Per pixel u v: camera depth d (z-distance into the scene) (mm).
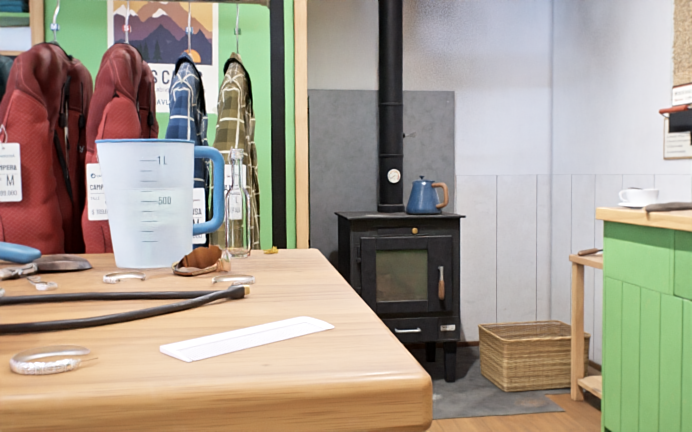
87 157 1086
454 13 3742
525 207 3849
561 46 3716
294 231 2628
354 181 3666
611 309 2284
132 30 2509
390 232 3061
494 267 3838
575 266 2879
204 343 431
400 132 3342
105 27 2495
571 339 2924
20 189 1019
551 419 2688
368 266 3034
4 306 575
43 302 592
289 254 935
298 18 2581
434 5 3724
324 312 539
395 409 370
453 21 3743
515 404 2857
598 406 2833
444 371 3191
